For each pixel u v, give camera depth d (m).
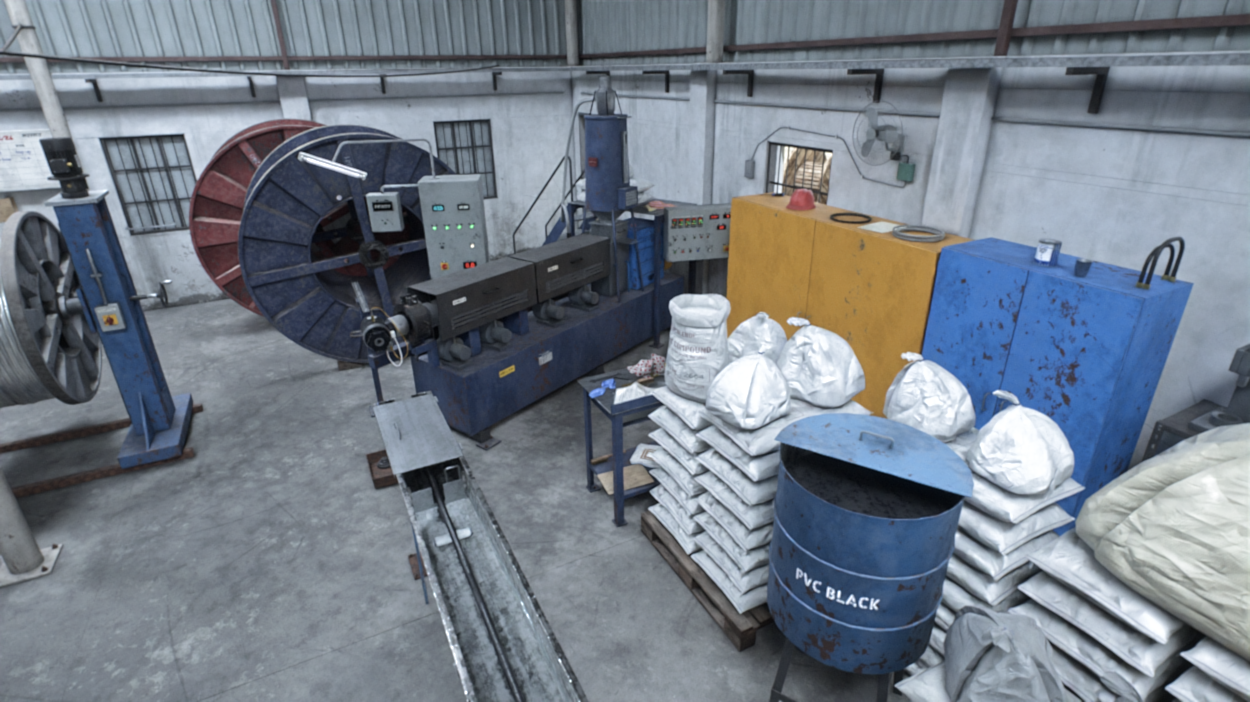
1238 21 3.049
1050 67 3.648
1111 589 2.171
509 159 9.453
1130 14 3.484
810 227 4.781
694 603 3.504
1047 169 3.769
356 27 8.186
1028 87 3.775
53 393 4.248
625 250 6.334
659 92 7.388
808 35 5.537
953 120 4.108
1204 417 2.965
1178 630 2.177
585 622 3.394
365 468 4.740
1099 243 3.598
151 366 4.846
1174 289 3.064
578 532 4.053
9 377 4.098
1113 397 3.161
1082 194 3.627
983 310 3.664
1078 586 2.235
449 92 8.749
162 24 7.316
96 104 7.085
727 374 2.934
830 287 4.717
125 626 3.411
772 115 5.775
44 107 6.570
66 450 5.025
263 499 4.412
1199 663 1.944
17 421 5.458
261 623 3.417
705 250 6.345
